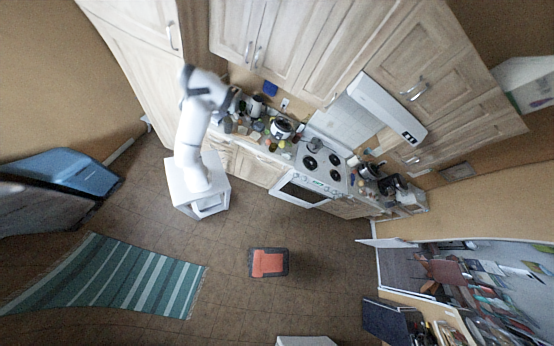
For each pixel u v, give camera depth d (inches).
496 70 26.38
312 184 55.76
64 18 27.77
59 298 31.13
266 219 71.35
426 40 21.02
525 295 82.42
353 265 79.54
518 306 82.88
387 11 19.55
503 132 29.38
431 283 90.92
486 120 28.25
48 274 32.06
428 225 68.65
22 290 30.37
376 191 66.87
